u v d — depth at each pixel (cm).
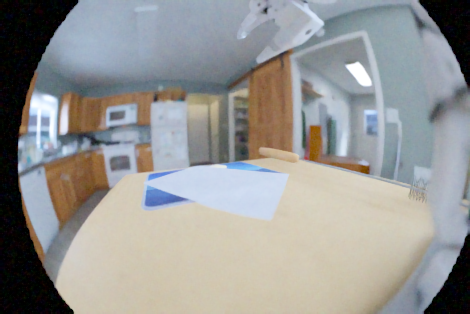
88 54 68.9
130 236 7.6
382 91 76.7
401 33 32.4
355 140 391.0
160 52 161.9
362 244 6.9
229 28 135.8
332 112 285.3
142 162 242.3
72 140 134.0
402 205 9.6
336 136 305.6
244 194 17.2
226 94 348.8
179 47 163.2
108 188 206.8
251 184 20.2
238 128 378.0
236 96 366.8
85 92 158.2
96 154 180.0
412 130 58.5
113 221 8.6
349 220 10.1
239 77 280.4
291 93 167.2
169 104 243.2
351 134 392.2
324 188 18.3
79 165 123.2
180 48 166.7
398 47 44.4
